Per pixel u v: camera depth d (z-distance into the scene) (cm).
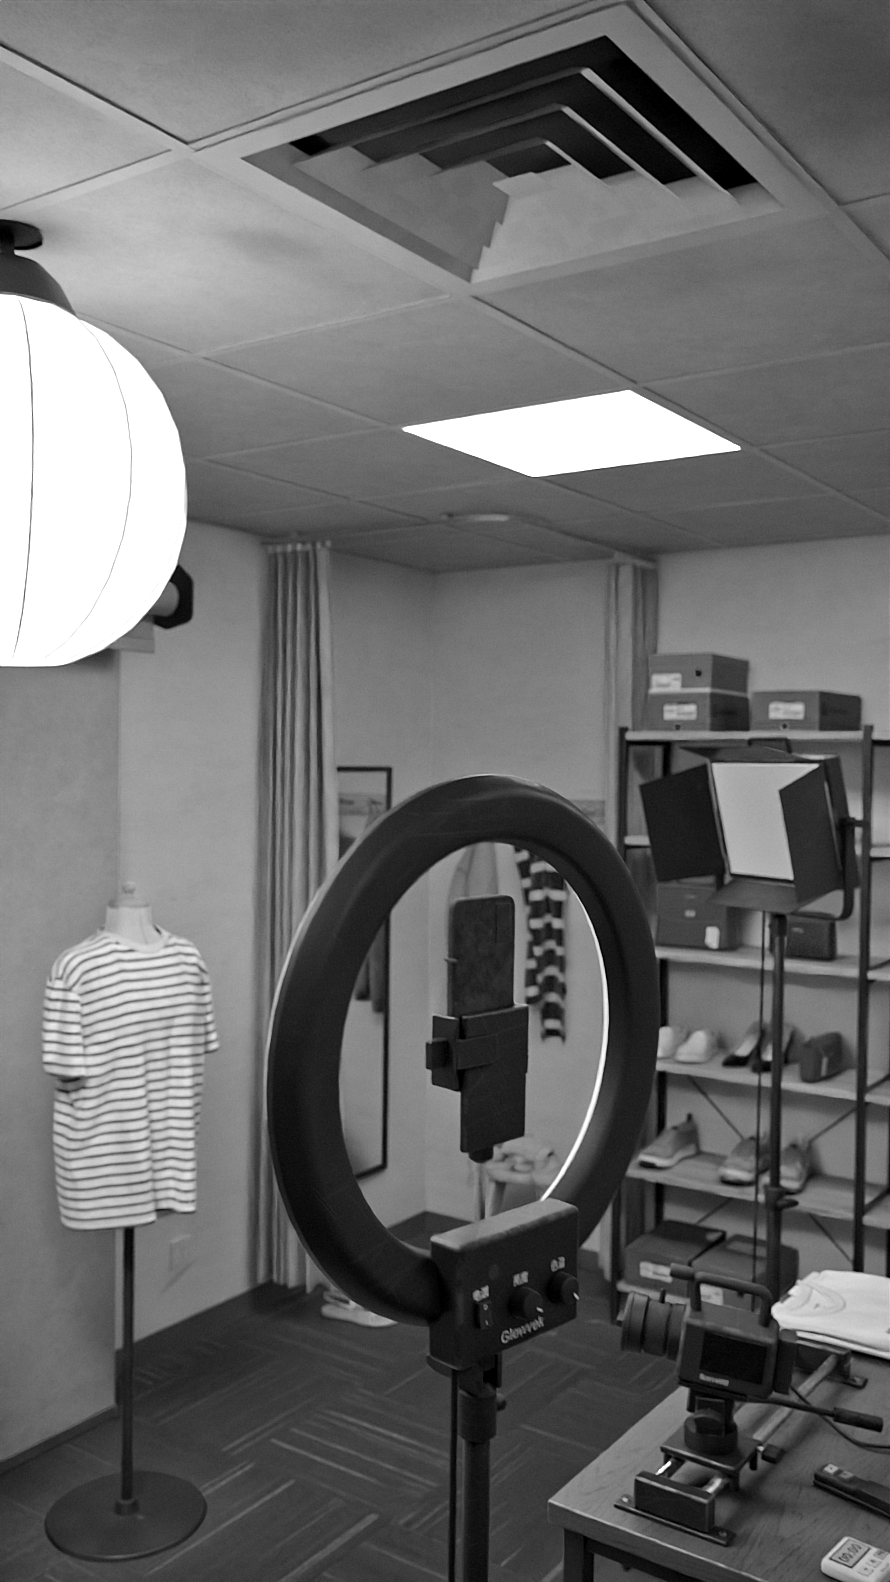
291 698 432.2
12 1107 344.1
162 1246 413.0
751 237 190.2
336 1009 99.1
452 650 518.0
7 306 177.2
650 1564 163.4
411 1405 383.5
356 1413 378.3
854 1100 431.0
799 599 439.5
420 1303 105.6
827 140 160.6
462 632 515.3
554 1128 494.5
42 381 170.7
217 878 428.8
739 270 202.7
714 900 290.6
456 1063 109.9
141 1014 309.5
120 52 142.8
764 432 299.1
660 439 305.0
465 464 334.7
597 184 174.7
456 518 396.8
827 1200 408.4
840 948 433.1
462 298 215.2
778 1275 285.8
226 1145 435.1
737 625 451.8
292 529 430.3
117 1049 308.0
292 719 432.7
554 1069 494.2
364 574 486.9
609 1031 126.2
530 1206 115.8
